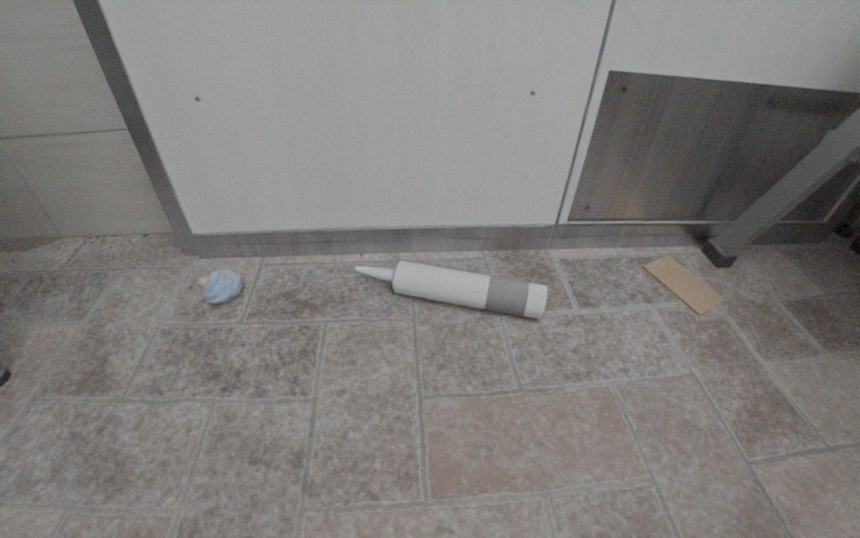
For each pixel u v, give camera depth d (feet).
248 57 1.450
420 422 1.413
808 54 1.546
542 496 1.213
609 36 1.484
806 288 1.994
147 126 1.577
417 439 1.363
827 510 1.143
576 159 1.864
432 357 1.635
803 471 1.245
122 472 1.207
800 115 1.743
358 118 1.662
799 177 1.668
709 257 2.153
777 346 1.682
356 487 1.227
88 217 2.098
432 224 2.072
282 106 1.596
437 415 1.436
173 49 1.397
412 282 1.795
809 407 1.438
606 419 1.422
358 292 1.907
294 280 1.956
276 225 2.001
